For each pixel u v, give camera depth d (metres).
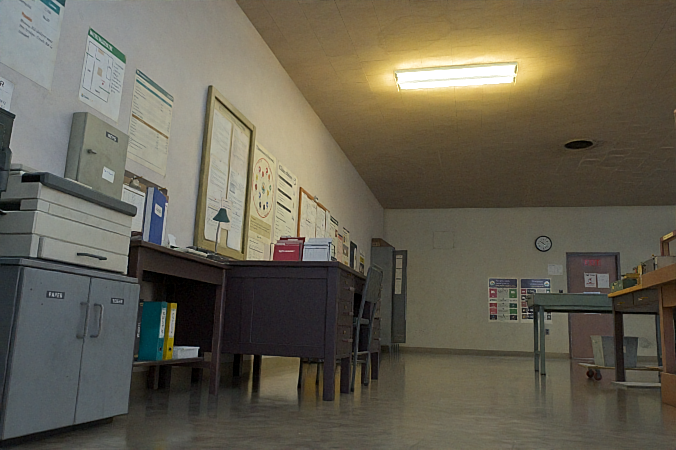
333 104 6.476
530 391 3.873
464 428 2.255
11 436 1.531
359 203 9.351
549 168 8.574
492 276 11.113
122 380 2.039
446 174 9.136
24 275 1.591
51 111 2.484
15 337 1.556
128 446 1.673
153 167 3.297
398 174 9.250
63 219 1.830
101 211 2.023
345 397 3.160
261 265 3.221
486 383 4.411
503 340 10.818
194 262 2.847
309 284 3.157
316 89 6.086
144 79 3.206
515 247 11.119
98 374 1.907
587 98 6.010
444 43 5.003
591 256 10.834
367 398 3.153
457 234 11.449
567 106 6.245
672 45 4.831
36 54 2.390
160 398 2.775
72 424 1.775
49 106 2.472
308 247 4.695
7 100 2.237
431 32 4.829
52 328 1.696
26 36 2.333
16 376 1.554
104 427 1.949
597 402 3.313
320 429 2.115
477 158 8.241
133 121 3.099
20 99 2.307
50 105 2.478
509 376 5.259
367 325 3.936
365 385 3.851
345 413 2.550
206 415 2.324
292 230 5.853
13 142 2.271
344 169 8.271
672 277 3.064
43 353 1.658
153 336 2.725
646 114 6.355
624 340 5.443
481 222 11.381
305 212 6.270
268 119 5.189
